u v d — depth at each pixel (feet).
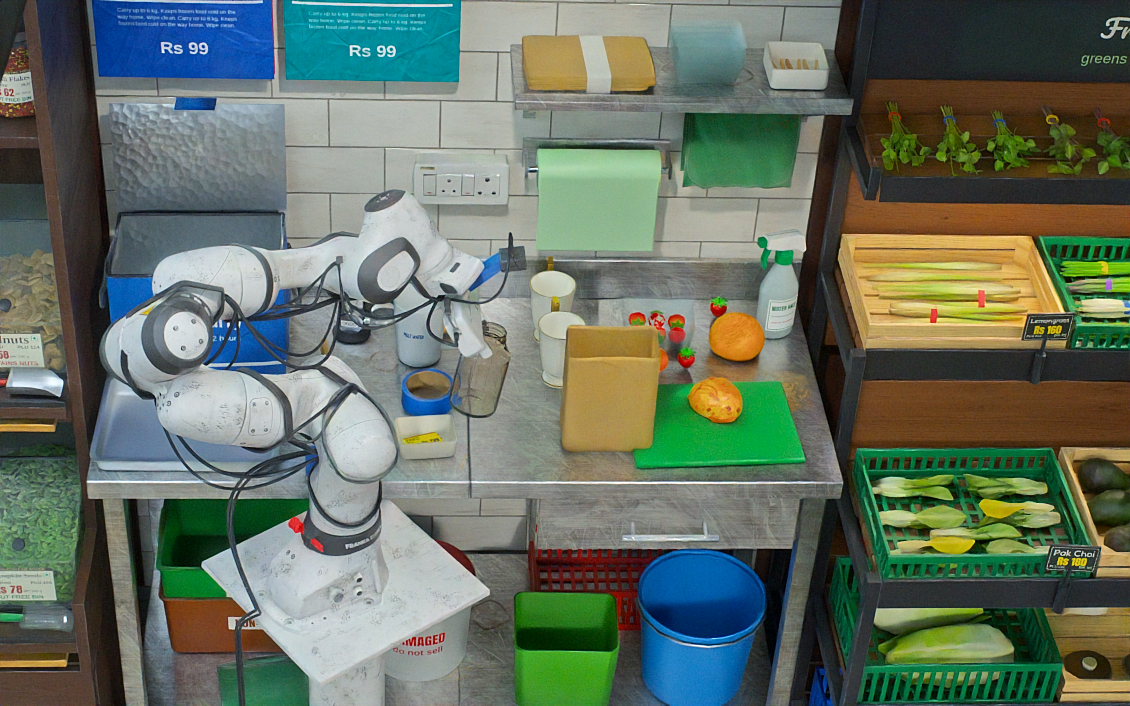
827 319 12.750
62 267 10.880
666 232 12.399
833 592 12.484
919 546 11.263
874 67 11.621
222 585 10.703
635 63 11.166
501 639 13.175
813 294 12.754
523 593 12.748
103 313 12.231
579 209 11.860
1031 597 11.298
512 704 12.726
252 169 11.682
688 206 12.290
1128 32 11.572
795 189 12.257
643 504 11.382
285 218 11.842
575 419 11.232
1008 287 12.192
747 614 12.855
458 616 12.609
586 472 11.266
